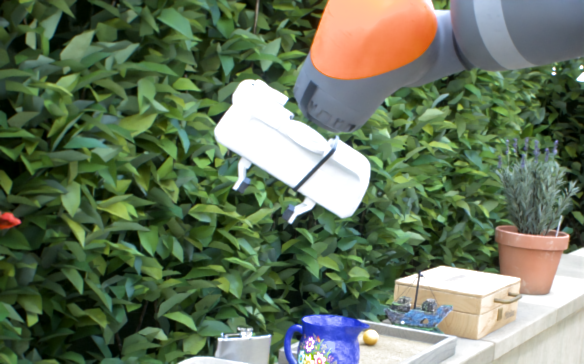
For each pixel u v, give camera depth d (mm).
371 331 2171
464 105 3271
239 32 2274
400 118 2995
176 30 1844
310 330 1817
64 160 1679
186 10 1879
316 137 1447
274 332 2550
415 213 3214
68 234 1993
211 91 2338
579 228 4334
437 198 3467
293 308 2646
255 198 2378
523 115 3991
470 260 3500
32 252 1914
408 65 1360
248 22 2306
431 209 3312
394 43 1330
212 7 2092
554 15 1194
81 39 1683
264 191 2255
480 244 3624
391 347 2180
